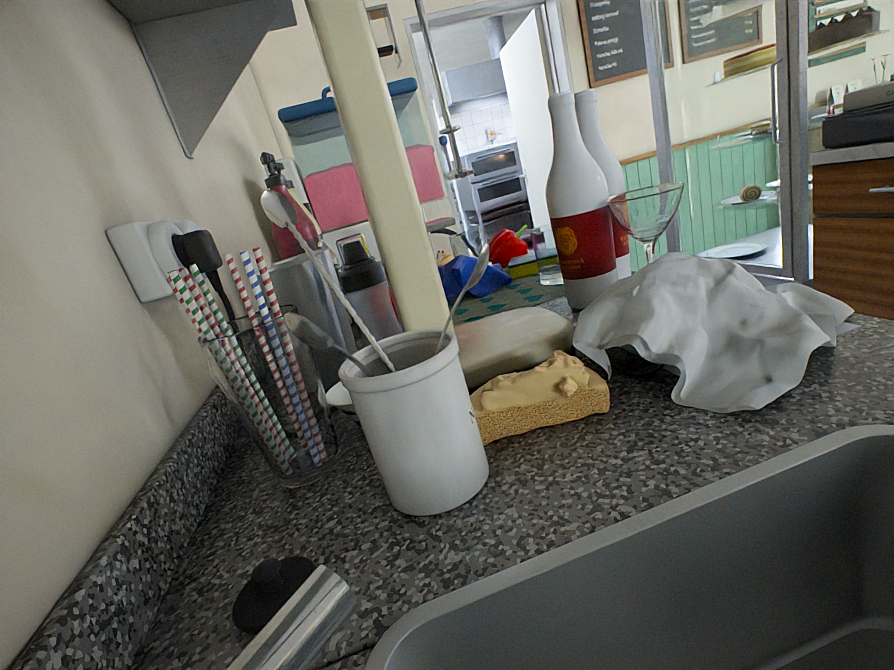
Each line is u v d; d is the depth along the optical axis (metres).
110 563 0.278
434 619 0.247
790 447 0.296
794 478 0.283
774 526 0.290
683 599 0.288
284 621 0.108
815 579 0.314
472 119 6.370
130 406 0.376
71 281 0.354
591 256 0.615
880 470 0.293
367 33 0.417
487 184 5.907
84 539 0.283
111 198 0.461
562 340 0.499
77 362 0.330
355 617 0.261
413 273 0.483
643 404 0.387
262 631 0.108
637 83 3.025
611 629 0.280
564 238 0.621
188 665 0.260
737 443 0.312
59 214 0.367
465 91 5.454
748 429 0.323
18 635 0.223
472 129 6.405
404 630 0.243
